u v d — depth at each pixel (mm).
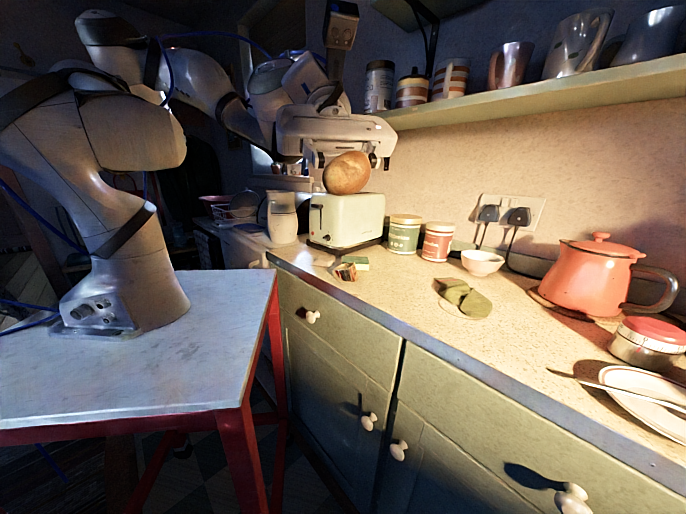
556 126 562
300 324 764
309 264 707
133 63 509
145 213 400
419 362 440
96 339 410
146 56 506
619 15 462
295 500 882
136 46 504
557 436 303
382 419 568
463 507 461
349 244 771
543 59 550
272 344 803
